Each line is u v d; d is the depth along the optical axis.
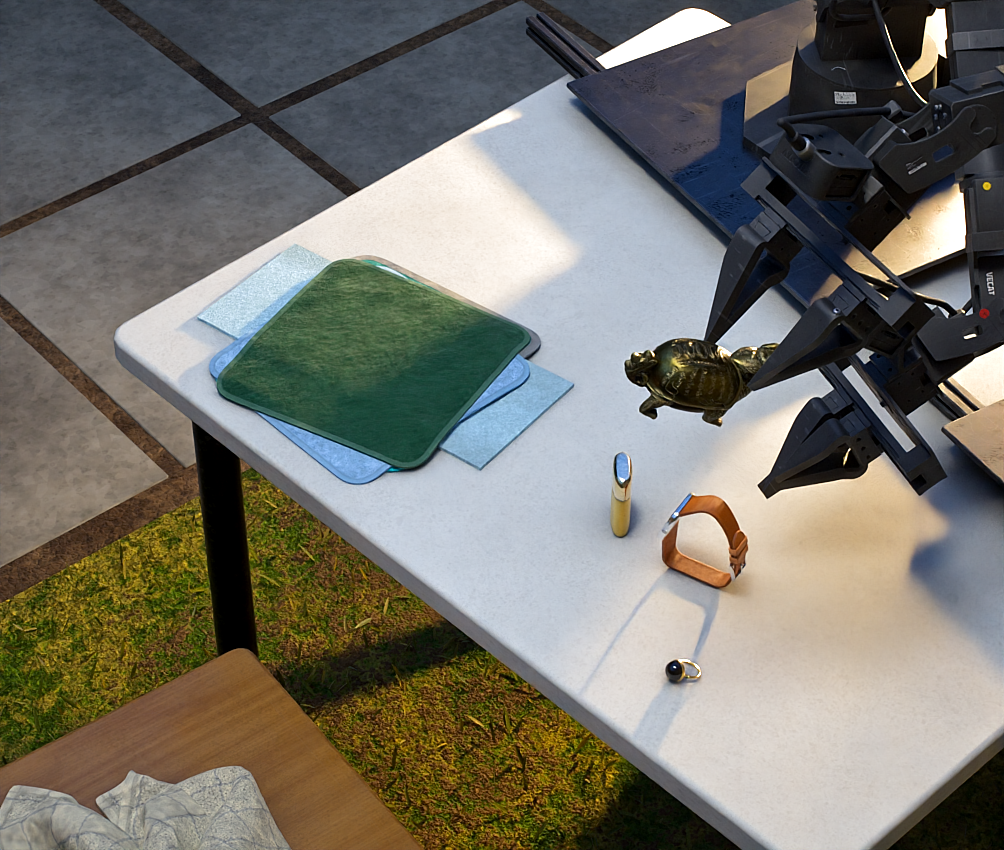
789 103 2.174
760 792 1.662
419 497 1.872
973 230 1.736
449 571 1.814
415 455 1.895
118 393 3.027
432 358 1.974
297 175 3.359
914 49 2.119
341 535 1.872
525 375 1.965
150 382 1.994
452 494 1.875
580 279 2.067
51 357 3.080
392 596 2.769
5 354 3.079
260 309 2.031
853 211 1.503
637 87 2.230
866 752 1.688
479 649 2.717
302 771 2.017
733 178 2.129
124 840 1.914
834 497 1.874
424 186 2.162
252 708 2.067
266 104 3.486
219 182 3.346
